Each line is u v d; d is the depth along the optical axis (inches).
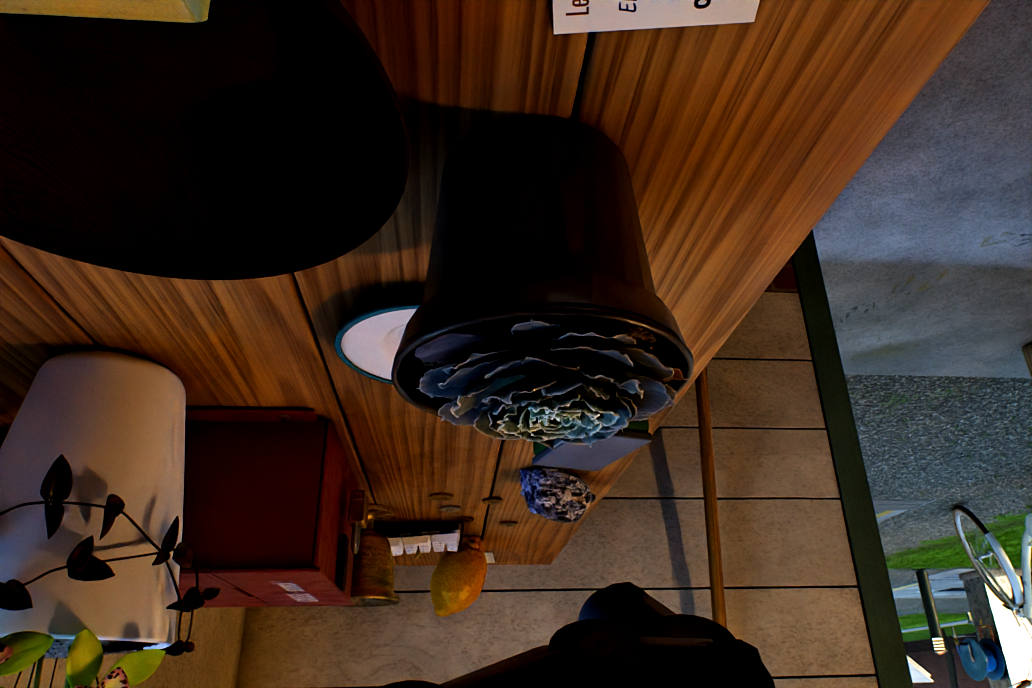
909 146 66.14
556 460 25.12
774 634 58.47
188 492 22.86
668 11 9.99
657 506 61.90
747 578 60.12
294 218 11.93
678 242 15.31
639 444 23.73
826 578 60.78
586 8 9.91
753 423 66.02
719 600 56.02
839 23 10.36
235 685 52.84
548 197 10.97
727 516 62.15
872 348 105.44
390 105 9.09
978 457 158.06
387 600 35.56
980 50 56.31
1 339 18.58
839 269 85.30
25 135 10.79
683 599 58.89
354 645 55.04
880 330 100.17
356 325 17.10
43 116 10.83
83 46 10.23
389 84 8.44
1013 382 119.11
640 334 11.36
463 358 11.47
